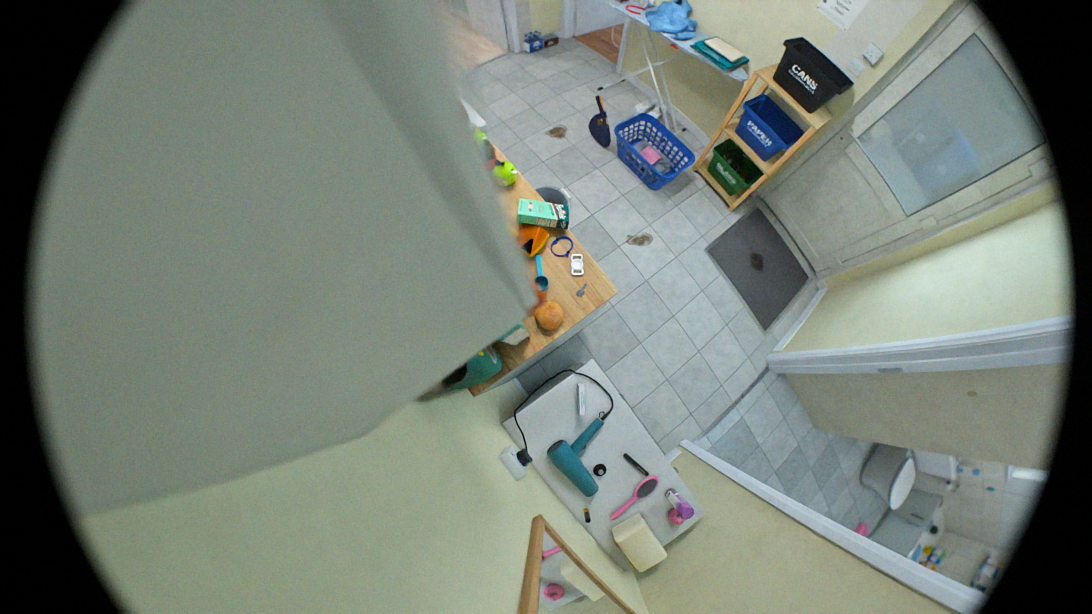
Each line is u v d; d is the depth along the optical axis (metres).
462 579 0.281
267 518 0.137
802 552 0.481
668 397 1.719
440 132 0.067
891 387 0.842
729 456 1.620
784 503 0.687
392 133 0.056
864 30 0.506
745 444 1.629
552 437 0.931
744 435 1.642
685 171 2.024
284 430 0.141
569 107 2.172
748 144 1.462
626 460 0.907
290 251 0.060
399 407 0.329
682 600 0.619
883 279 1.113
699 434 1.663
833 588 0.312
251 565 0.095
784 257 1.867
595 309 0.940
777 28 0.895
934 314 0.600
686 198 1.976
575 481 0.838
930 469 0.920
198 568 0.058
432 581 0.241
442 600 0.226
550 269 0.946
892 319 0.855
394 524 0.268
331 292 0.086
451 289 0.154
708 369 1.741
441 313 0.172
